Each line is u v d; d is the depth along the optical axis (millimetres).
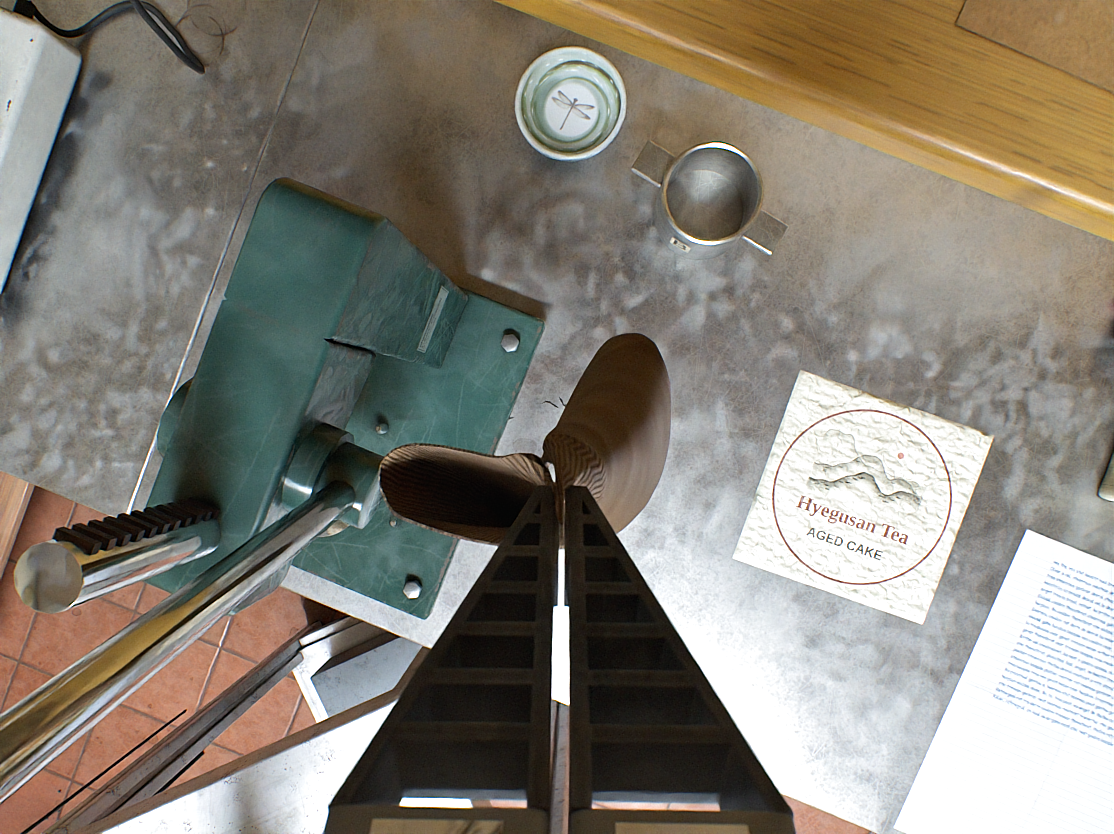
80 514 1526
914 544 643
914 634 646
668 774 114
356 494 373
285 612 1515
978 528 640
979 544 640
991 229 628
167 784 1001
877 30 136
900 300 634
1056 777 646
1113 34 134
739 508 648
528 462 182
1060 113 135
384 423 634
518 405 653
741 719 657
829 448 642
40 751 177
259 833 664
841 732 653
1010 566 640
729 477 647
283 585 670
